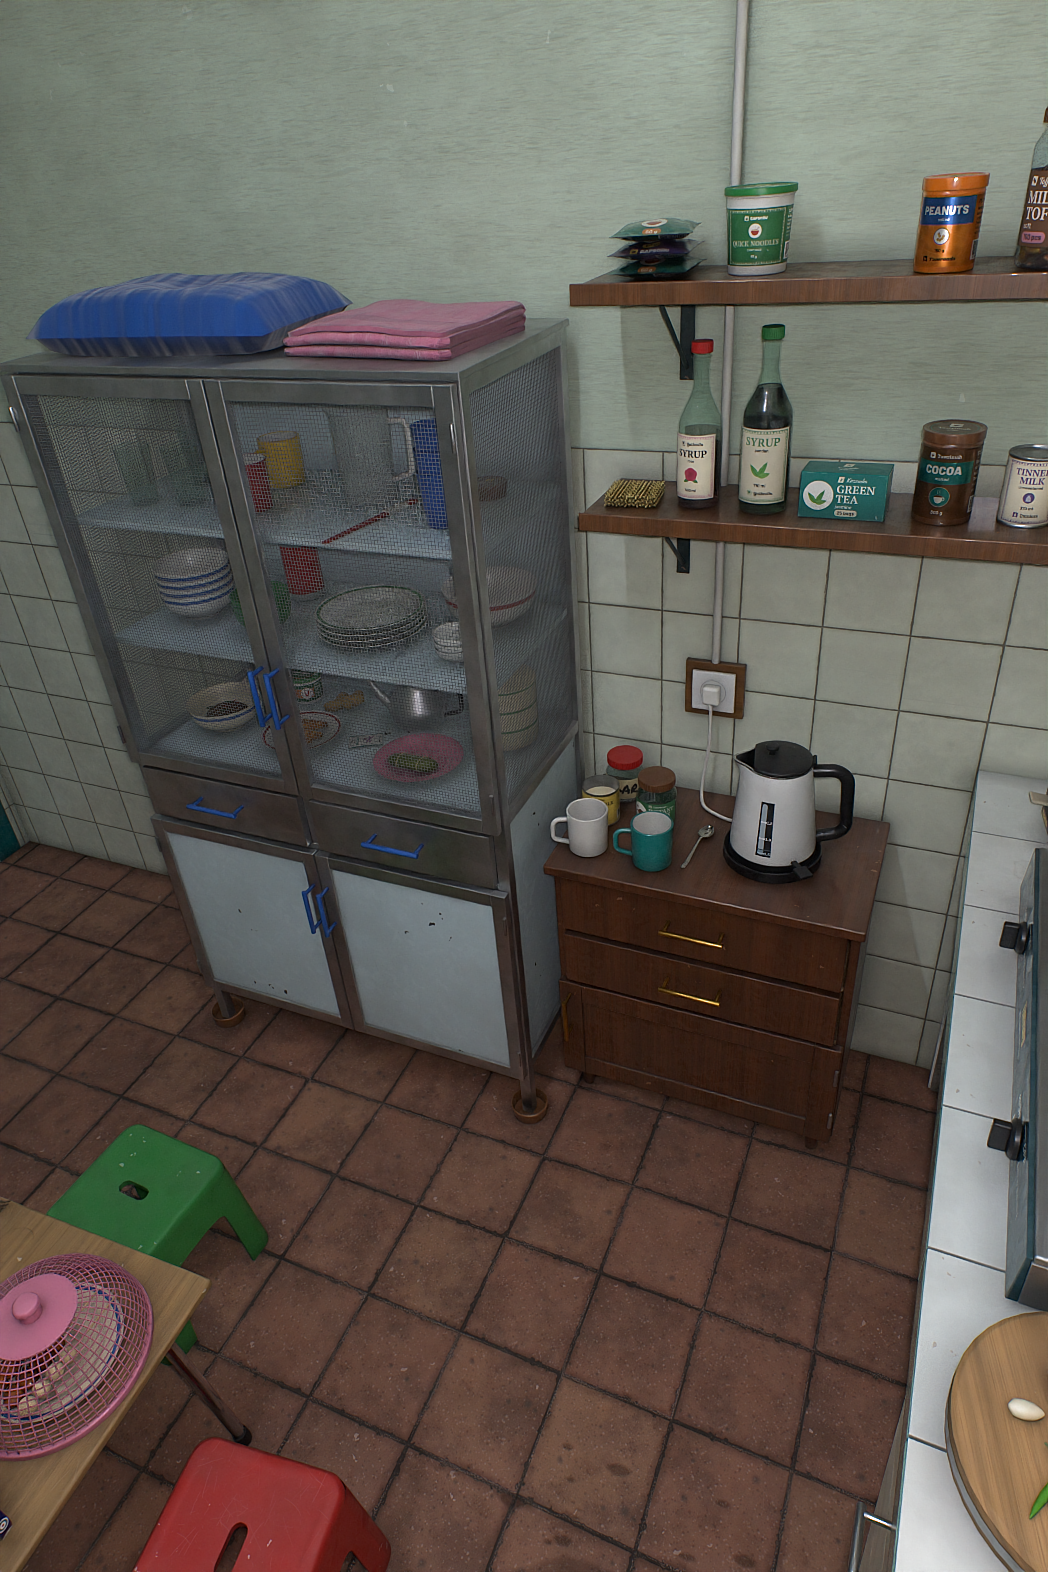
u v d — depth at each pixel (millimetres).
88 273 2042
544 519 1758
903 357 1533
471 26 1532
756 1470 1624
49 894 3042
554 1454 1664
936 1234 1096
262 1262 1987
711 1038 2008
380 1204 2075
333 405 1925
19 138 1943
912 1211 1978
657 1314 1845
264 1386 1789
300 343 1526
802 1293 1858
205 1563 1354
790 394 1626
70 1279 1502
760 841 1798
